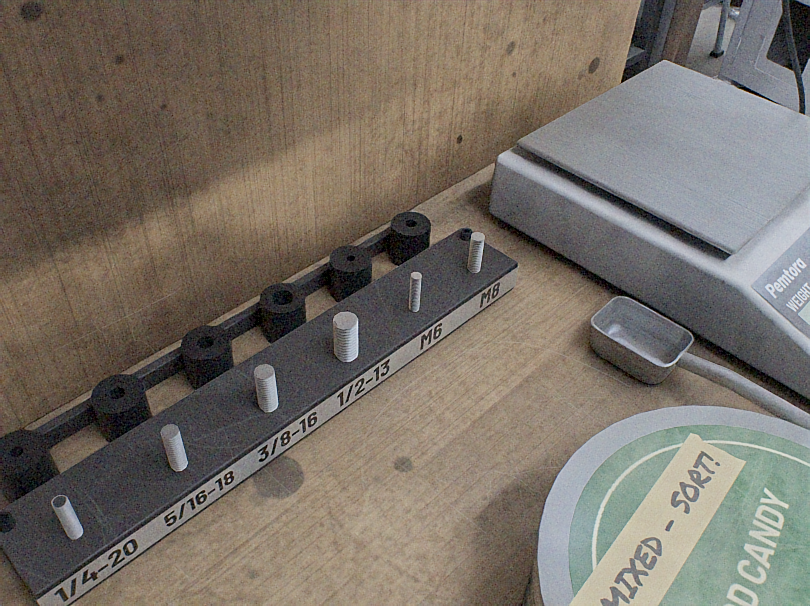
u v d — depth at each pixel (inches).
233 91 14.22
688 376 16.41
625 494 11.32
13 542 12.06
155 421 13.94
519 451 14.80
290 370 14.98
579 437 15.10
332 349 15.43
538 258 19.20
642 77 21.44
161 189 14.19
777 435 12.26
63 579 11.73
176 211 14.72
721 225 16.36
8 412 14.26
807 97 95.00
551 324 17.45
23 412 14.52
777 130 19.52
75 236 13.36
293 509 13.68
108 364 15.48
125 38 12.13
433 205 20.71
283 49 14.56
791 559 10.62
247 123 14.86
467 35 18.38
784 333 15.32
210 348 15.12
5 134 11.52
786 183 17.69
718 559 10.59
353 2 15.21
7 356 13.61
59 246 13.23
